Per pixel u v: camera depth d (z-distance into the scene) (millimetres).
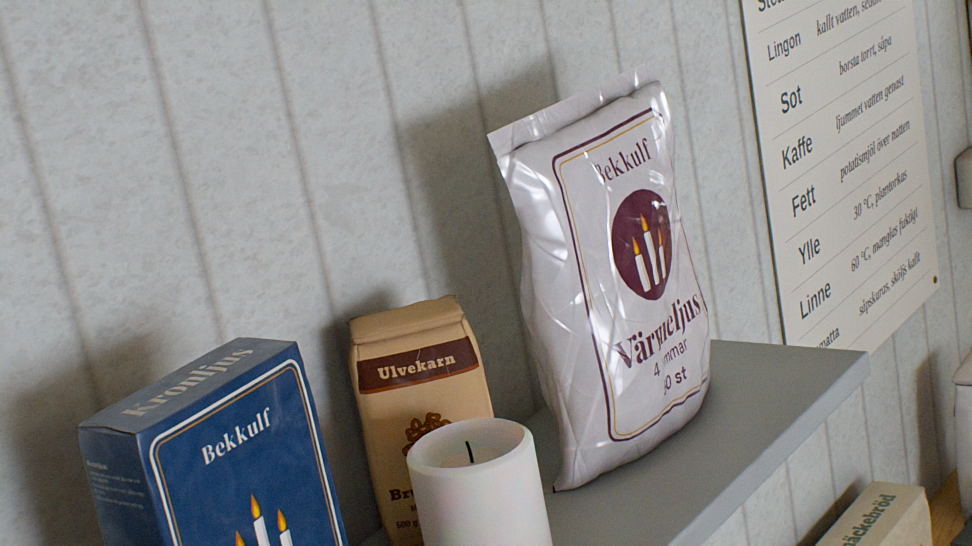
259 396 742
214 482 719
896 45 1659
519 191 945
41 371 788
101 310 818
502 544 844
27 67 775
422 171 1029
